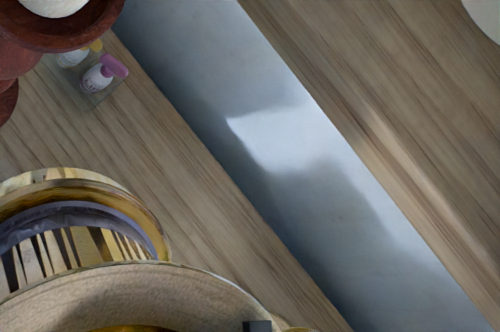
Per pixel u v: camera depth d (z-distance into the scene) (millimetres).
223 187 667
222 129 696
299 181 663
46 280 191
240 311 208
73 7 386
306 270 750
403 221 599
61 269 228
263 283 665
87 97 637
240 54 609
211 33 618
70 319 196
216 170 667
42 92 625
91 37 397
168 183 650
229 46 613
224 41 613
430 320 657
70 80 635
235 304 207
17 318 192
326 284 740
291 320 669
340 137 588
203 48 639
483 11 271
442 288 617
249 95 635
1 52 460
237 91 643
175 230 646
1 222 255
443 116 268
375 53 262
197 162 662
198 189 658
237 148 699
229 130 689
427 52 270
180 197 652
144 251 253
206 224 656
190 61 664
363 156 276
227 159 723
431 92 268
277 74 593
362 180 602
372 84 260
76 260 231
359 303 720
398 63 265
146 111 653
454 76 272
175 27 648
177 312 203
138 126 649
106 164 634
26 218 254
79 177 269
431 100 267
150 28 675
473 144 270
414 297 652
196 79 675
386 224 616
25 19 393
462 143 269
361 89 258
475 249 266
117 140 640
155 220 273
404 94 264
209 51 636
